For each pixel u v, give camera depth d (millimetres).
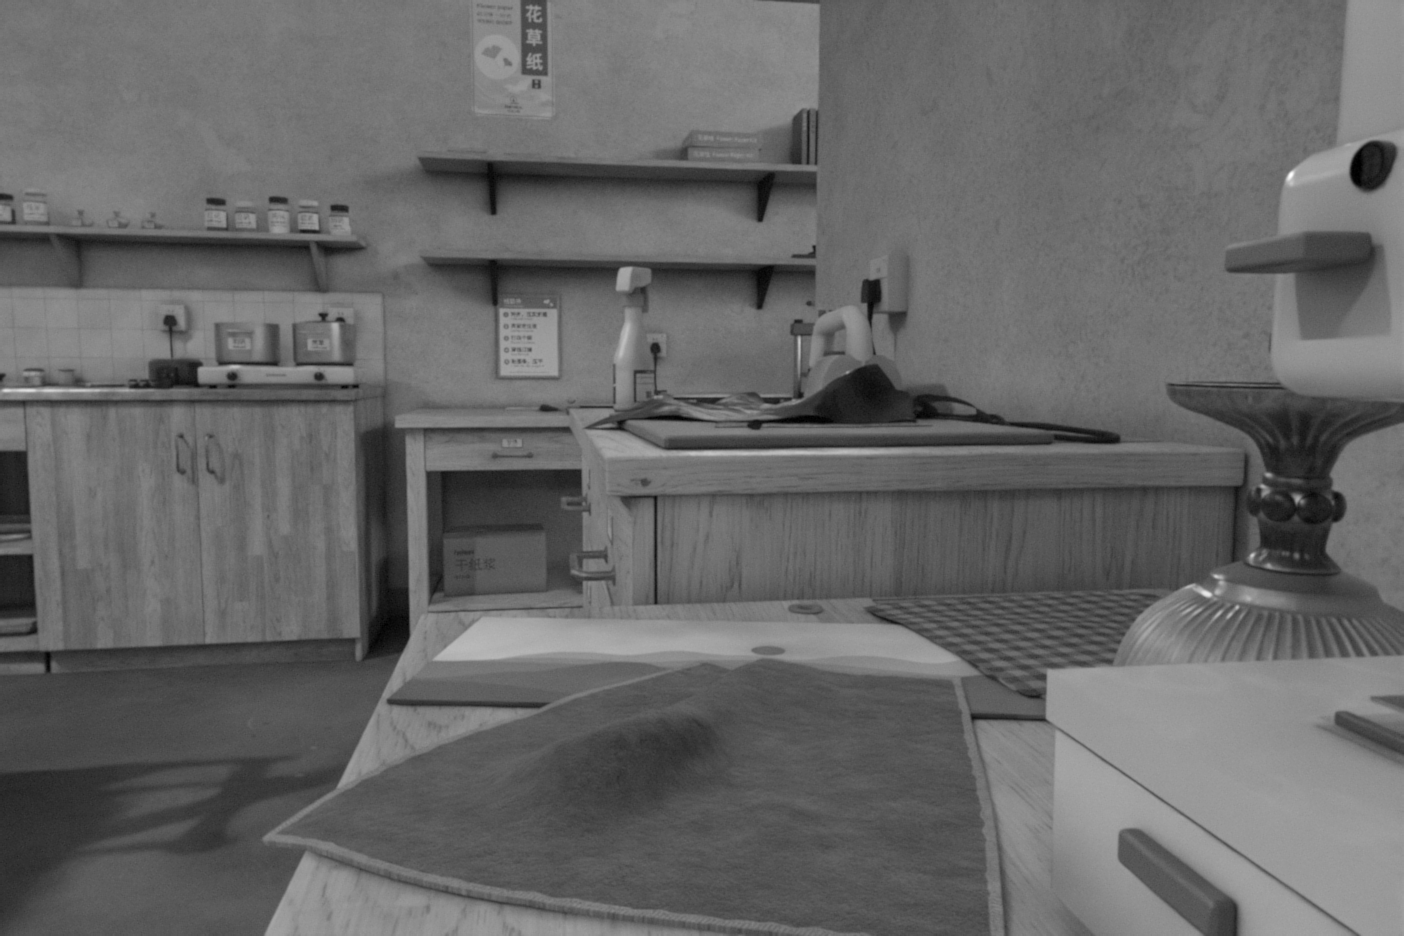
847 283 1895
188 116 3541
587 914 324
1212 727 274
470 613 724
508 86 3697
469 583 3397
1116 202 1014
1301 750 258
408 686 547
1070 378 1104
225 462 3096
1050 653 599
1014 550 816
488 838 370
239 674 3098
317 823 386
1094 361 1056
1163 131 939
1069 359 1106
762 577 785
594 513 1299
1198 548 841
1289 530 441
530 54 3699
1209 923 240
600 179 3780
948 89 1423
